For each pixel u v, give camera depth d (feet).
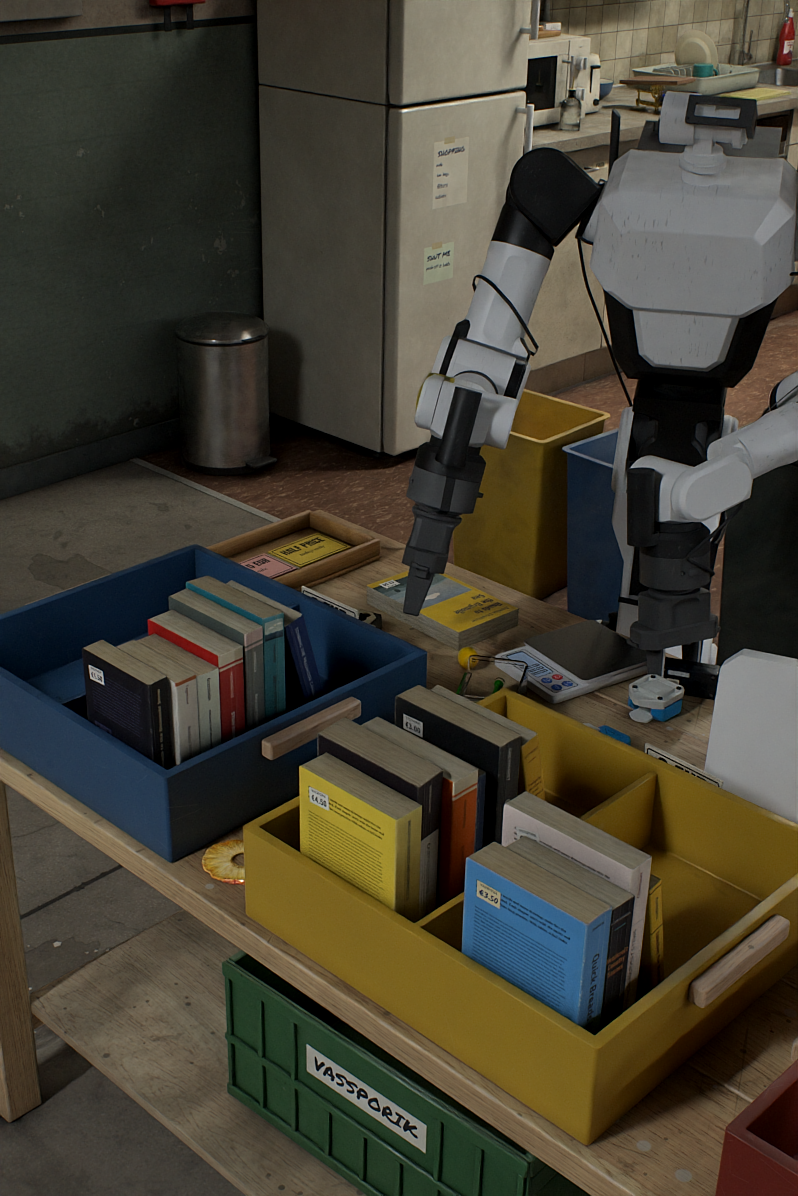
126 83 14.160
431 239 14.790
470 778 4.657
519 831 4.439
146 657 5.397
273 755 5.476
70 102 13.803
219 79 14.903
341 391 15.707
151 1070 7.010
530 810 4.417
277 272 15.817
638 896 4.244
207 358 14.736
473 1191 5.808
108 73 13.987
